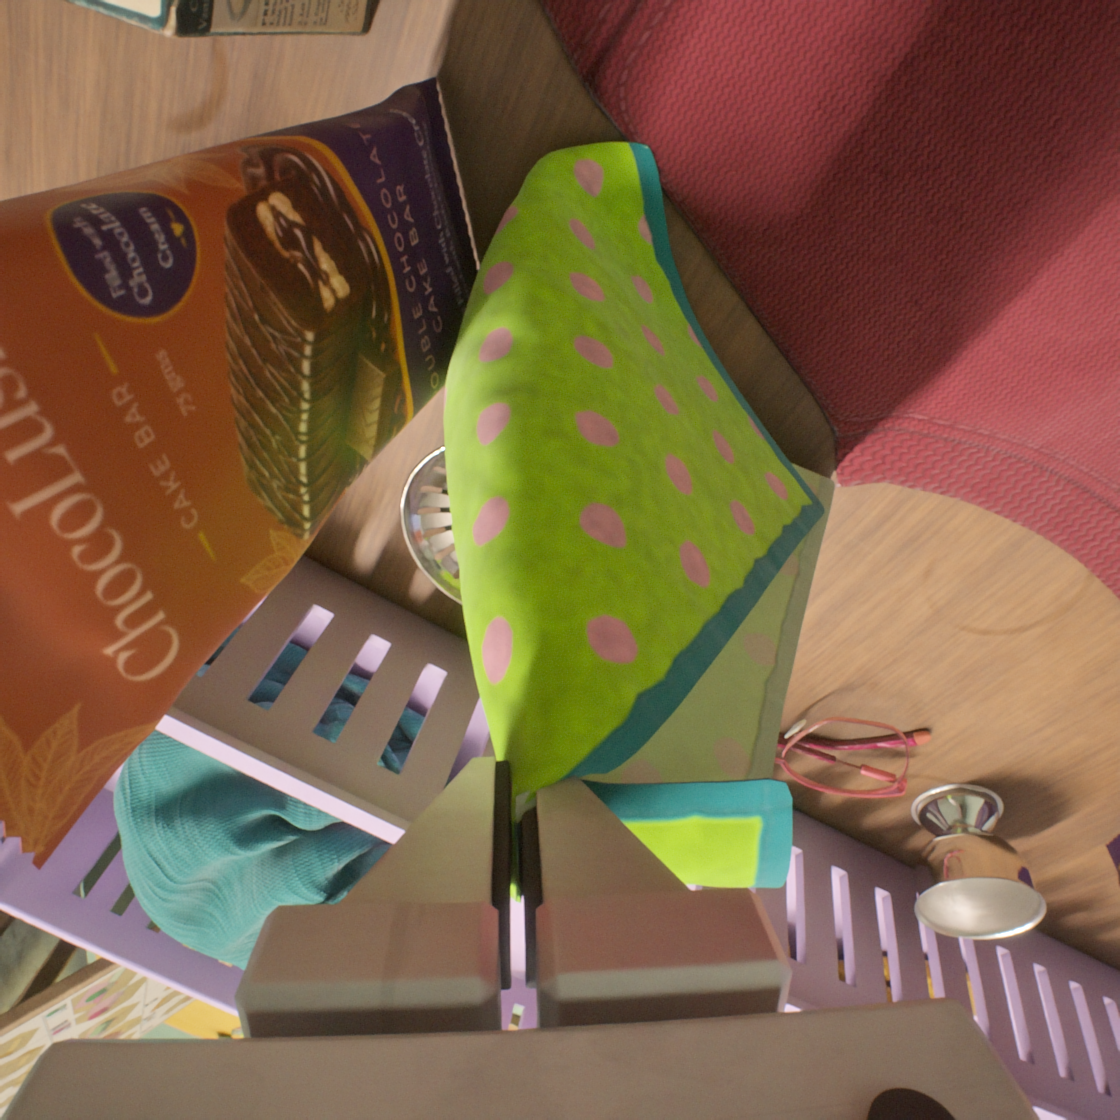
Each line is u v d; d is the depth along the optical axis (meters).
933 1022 0.051
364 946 0.062
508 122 0.198
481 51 0.188
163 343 0.097
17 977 0.839
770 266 0.202
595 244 0.188
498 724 0.109
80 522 0.087
